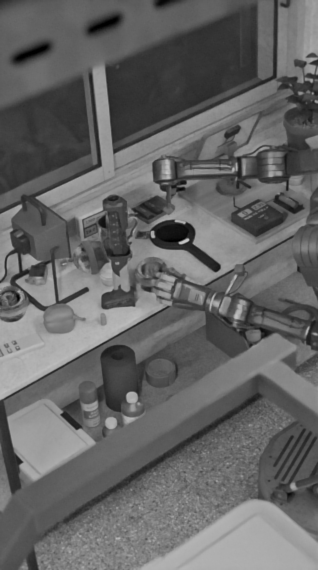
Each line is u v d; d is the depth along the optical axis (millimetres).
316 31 3433
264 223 3061
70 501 1190
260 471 3204
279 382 1290
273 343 1344
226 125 3088
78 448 3106
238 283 3827
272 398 1306
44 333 2821
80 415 3416
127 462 1224
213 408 1283
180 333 3752
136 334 3598
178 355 3607
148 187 3269
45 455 3092
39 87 607
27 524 1162
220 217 3155
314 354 3587
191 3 649
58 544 3343
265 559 1236
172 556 1255
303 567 1224
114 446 1225
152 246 3088
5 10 574
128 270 3008
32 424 3191
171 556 1255
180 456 3595
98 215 3072
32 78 600
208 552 1248
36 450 3109
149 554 3294
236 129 3123
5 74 587
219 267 2972
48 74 606
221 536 1273
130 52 637
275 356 1325
